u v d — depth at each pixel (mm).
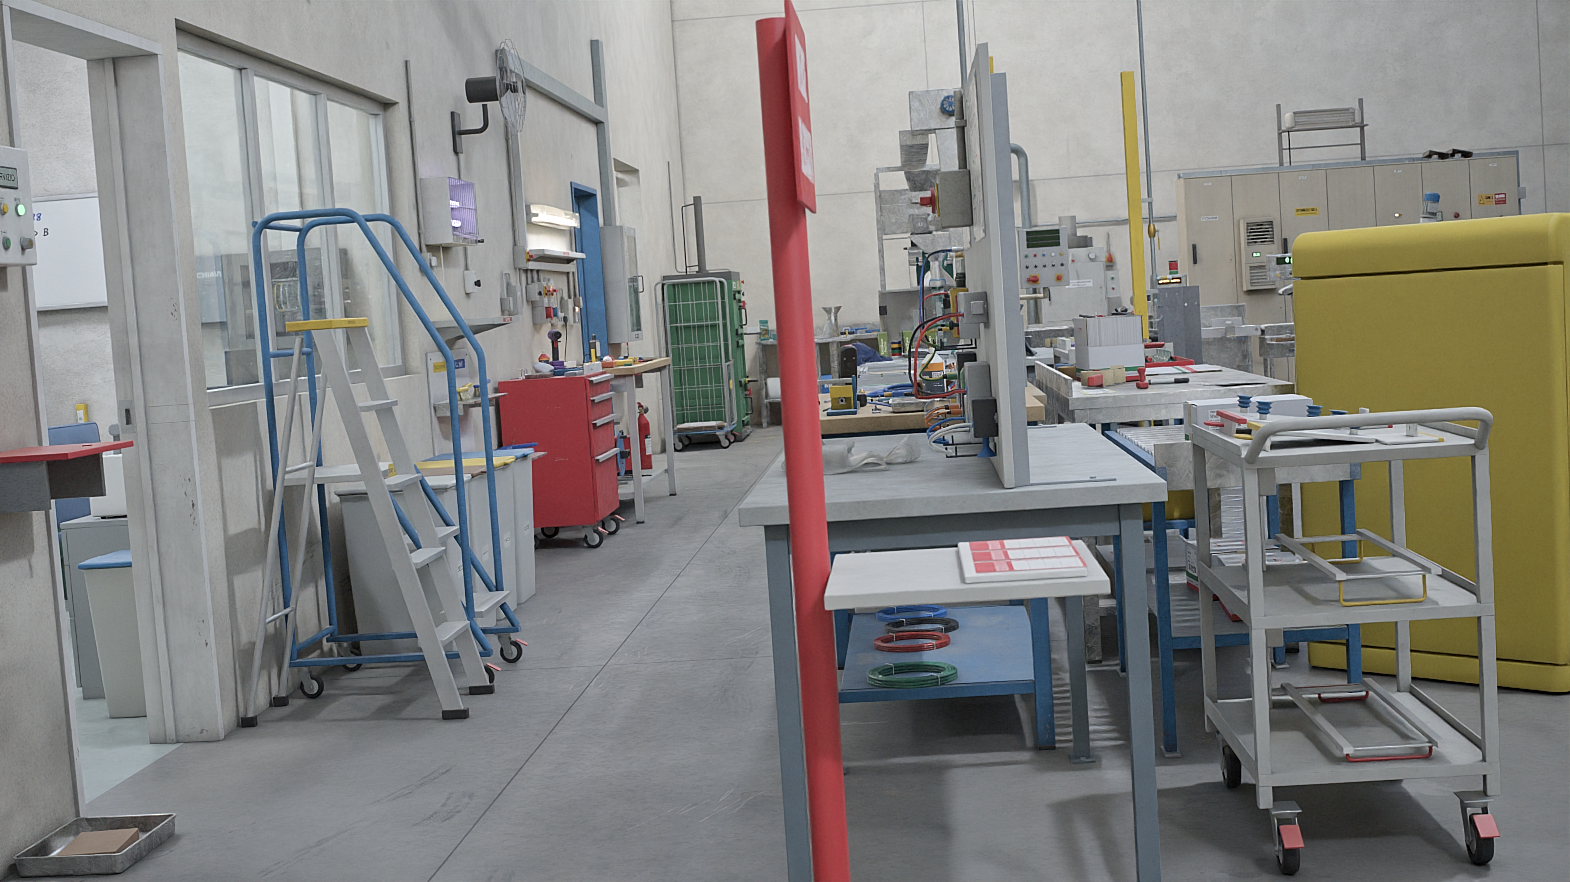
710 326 16623
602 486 9844
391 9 8159
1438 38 18125
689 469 14155
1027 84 18422
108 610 6042
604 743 5279
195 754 5479
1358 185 15755
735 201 18701
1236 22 18241
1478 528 3660
